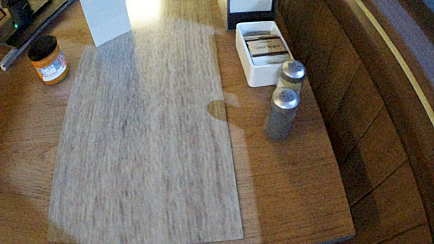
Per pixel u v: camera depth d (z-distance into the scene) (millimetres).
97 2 451
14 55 521
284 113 354
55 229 322
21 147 395
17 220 323
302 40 661
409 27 301
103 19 489
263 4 518
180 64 494
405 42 281
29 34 535
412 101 281
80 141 403
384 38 341
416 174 280
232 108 443
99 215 340
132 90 461
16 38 532
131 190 363
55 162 381
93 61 503
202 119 429
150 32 548
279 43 455
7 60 501
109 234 326
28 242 307
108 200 353
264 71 437
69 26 581
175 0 618
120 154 393
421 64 260
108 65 496
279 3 801
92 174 373
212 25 559
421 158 268
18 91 467
